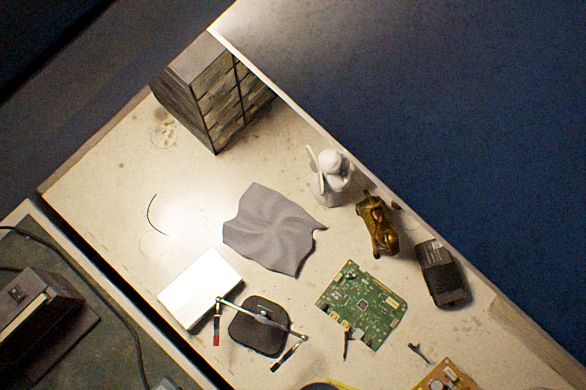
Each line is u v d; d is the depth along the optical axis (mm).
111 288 1226
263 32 602
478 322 1218
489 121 613
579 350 546
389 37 627
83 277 1221
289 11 616
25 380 1193
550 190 598
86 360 1200
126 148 1275
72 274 1228
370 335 1211
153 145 1276
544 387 1165
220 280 1190
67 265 1231
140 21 414
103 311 1216
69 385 1192
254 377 1198
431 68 623
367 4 637
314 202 1257
